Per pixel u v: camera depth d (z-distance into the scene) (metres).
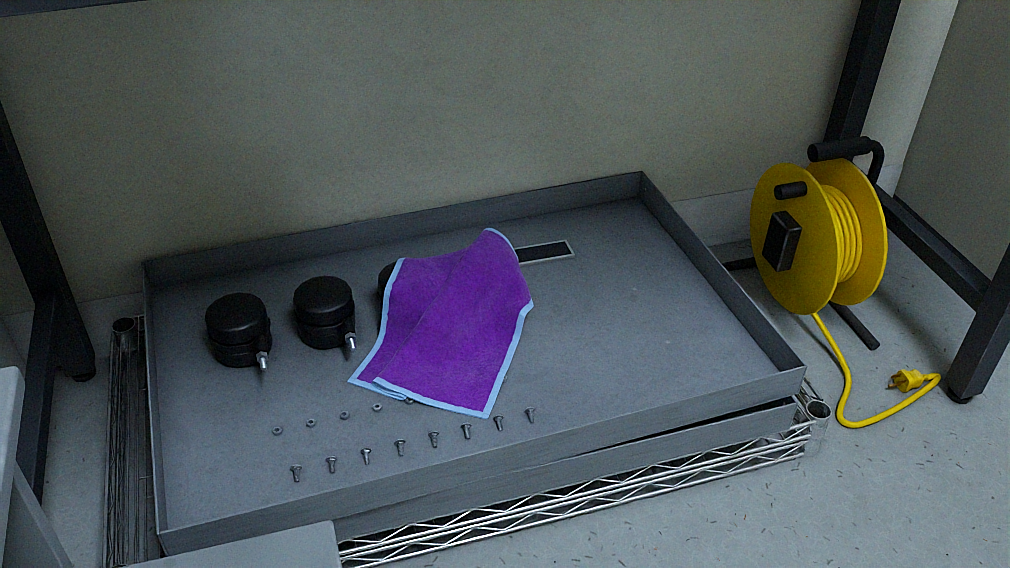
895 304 1.428
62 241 1.170
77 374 1.240
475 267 1.145
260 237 1.262
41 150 1.083
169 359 1.117
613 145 1.351
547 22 1.186
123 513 1.077
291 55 1.107
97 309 1.249
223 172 1.180
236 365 1.100
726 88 1.347
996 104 1.340
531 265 1.280
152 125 1.108
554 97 1.265
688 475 1.153
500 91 1.232
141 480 1.126
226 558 0.761
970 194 1.427
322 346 1.129
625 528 1.088
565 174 1.358
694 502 1.120
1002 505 1.121
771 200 1.334
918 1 1.352
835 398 1.264
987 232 1.406
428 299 1.127
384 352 1.132
